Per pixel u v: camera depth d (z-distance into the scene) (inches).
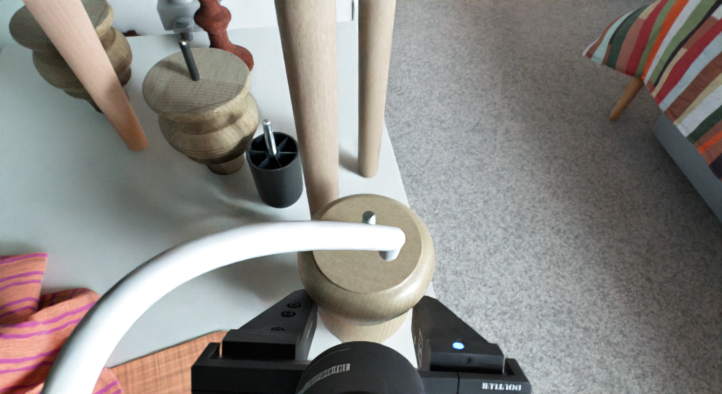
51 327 14.60
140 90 22.15
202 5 20.44
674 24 41.62
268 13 43.49
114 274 16.37
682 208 47.49
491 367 7.86
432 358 7.83
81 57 15.26
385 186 19.34
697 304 41.03
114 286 2.95
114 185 18.70
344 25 26.19
